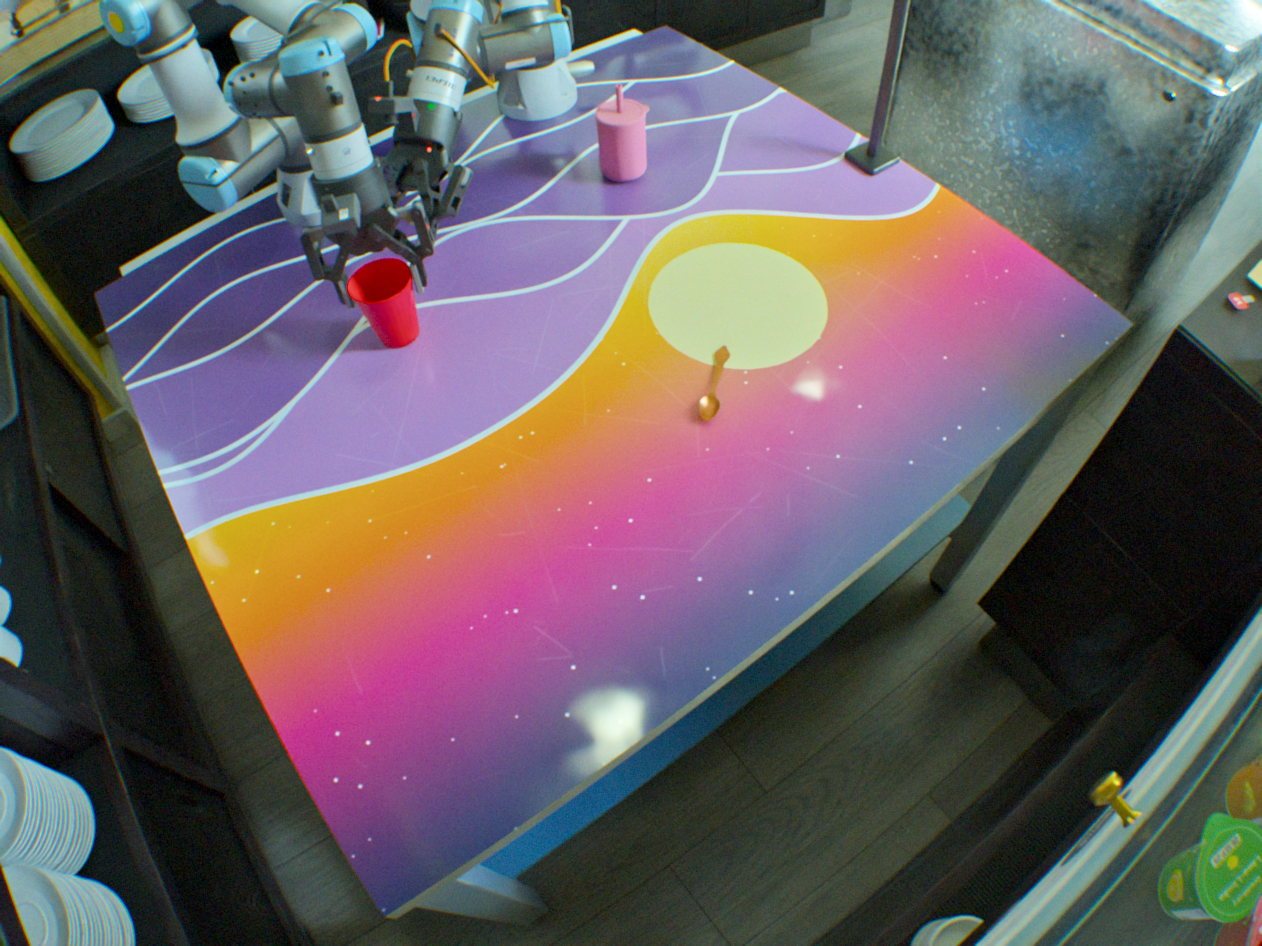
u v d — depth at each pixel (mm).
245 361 940
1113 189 1407
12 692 749
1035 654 1298
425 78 842
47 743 850
